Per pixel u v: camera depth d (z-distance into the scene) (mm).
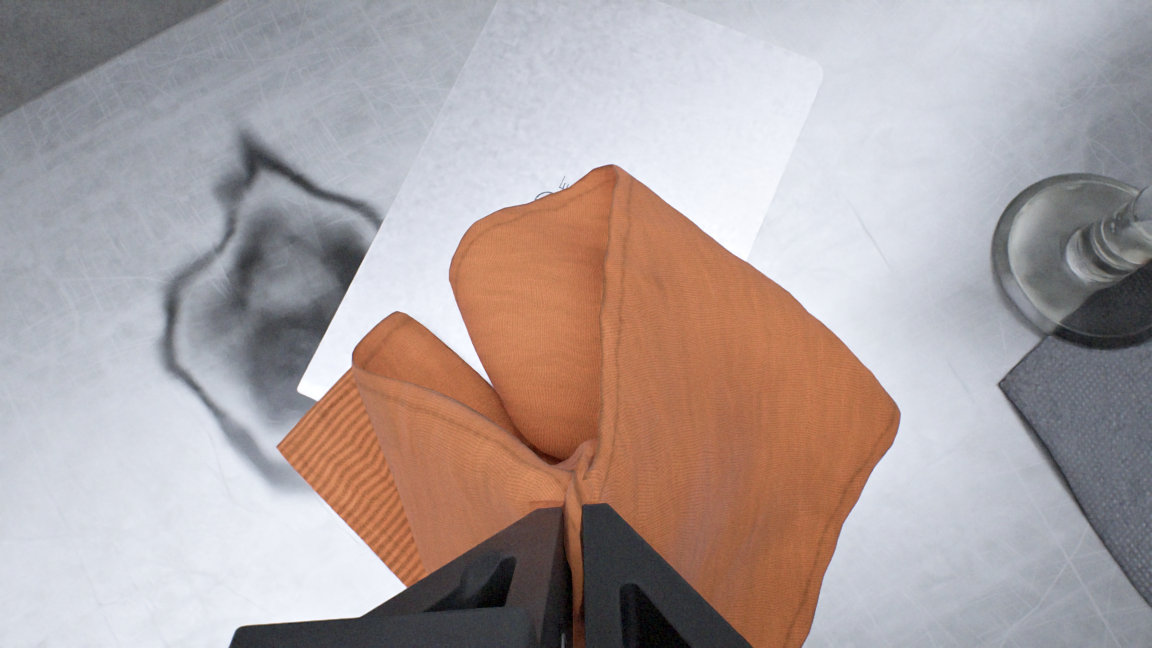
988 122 221
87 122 232
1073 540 197
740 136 221
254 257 221
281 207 224
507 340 193
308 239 221
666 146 222
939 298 211
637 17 230
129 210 226
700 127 223
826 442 196
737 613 185
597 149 222
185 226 224
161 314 219
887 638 194
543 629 87
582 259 205
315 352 215
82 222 226
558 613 104
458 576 101
